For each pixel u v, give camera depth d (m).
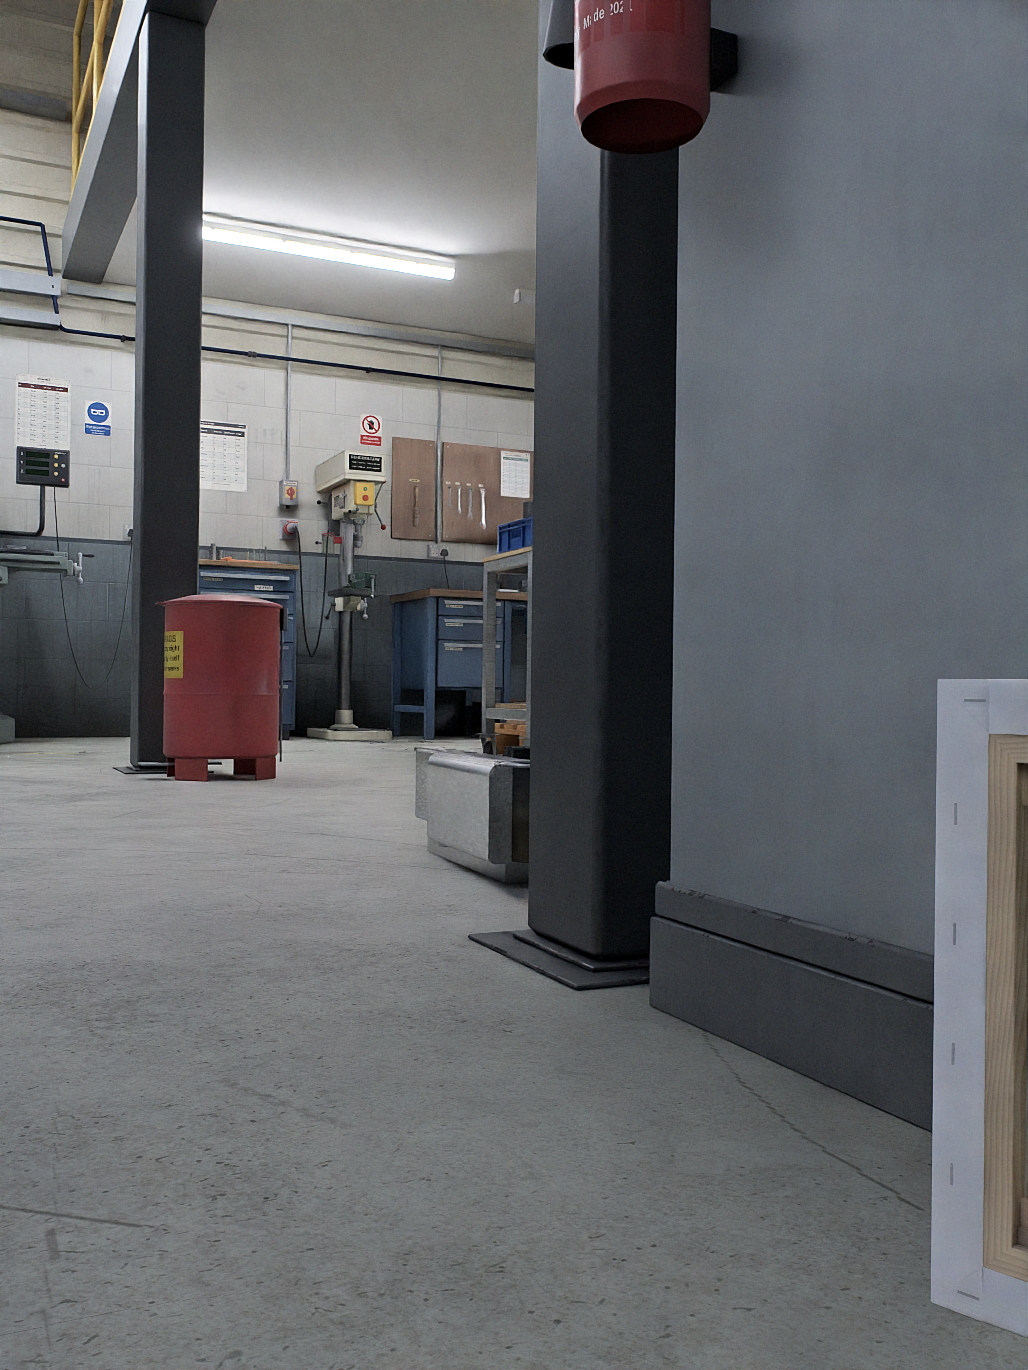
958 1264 0.588
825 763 0.951
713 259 1.097
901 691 0.877
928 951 0.850
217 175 5.616
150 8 4.205
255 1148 0.786
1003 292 0.797
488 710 4.739
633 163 1.292
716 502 1.088
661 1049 1.015
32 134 6.964
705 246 1.109
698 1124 0.840
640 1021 1.101
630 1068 0.963
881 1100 0.870
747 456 1.047
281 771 4.362
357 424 7.756
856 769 0.918
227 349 7.338
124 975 1.253
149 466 4.207
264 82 4.749
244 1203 0.702
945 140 0.844
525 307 7.494
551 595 1.379
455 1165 0.762
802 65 0.986
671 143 1.093
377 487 7.814
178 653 3.879
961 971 0.588
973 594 0.817
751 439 1.042
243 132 5.179
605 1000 1.175
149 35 4.207
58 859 2.084
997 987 0.576
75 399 7.039
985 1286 0.578
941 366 0.845
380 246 6.491
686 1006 1.097
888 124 0.896
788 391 0.998
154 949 1.379
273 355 7.456
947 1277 0.591
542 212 1.411
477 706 7.828
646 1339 0.560
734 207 1.069
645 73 0.990
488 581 4.771
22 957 1.330
